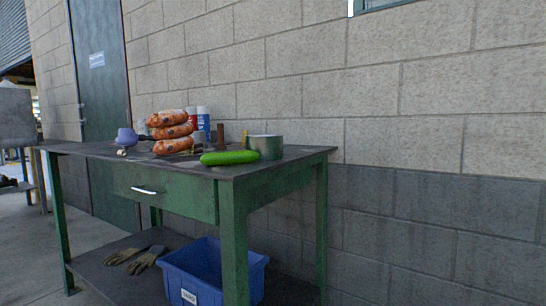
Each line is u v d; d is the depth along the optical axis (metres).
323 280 1.187
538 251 0.794
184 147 0.872
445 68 0.869
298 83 1.188
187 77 1.623
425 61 0.899
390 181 1.014
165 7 1.658
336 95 1.094
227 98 1.450
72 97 2.690
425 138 0.927
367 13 0.989
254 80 1.333
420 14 0.891
